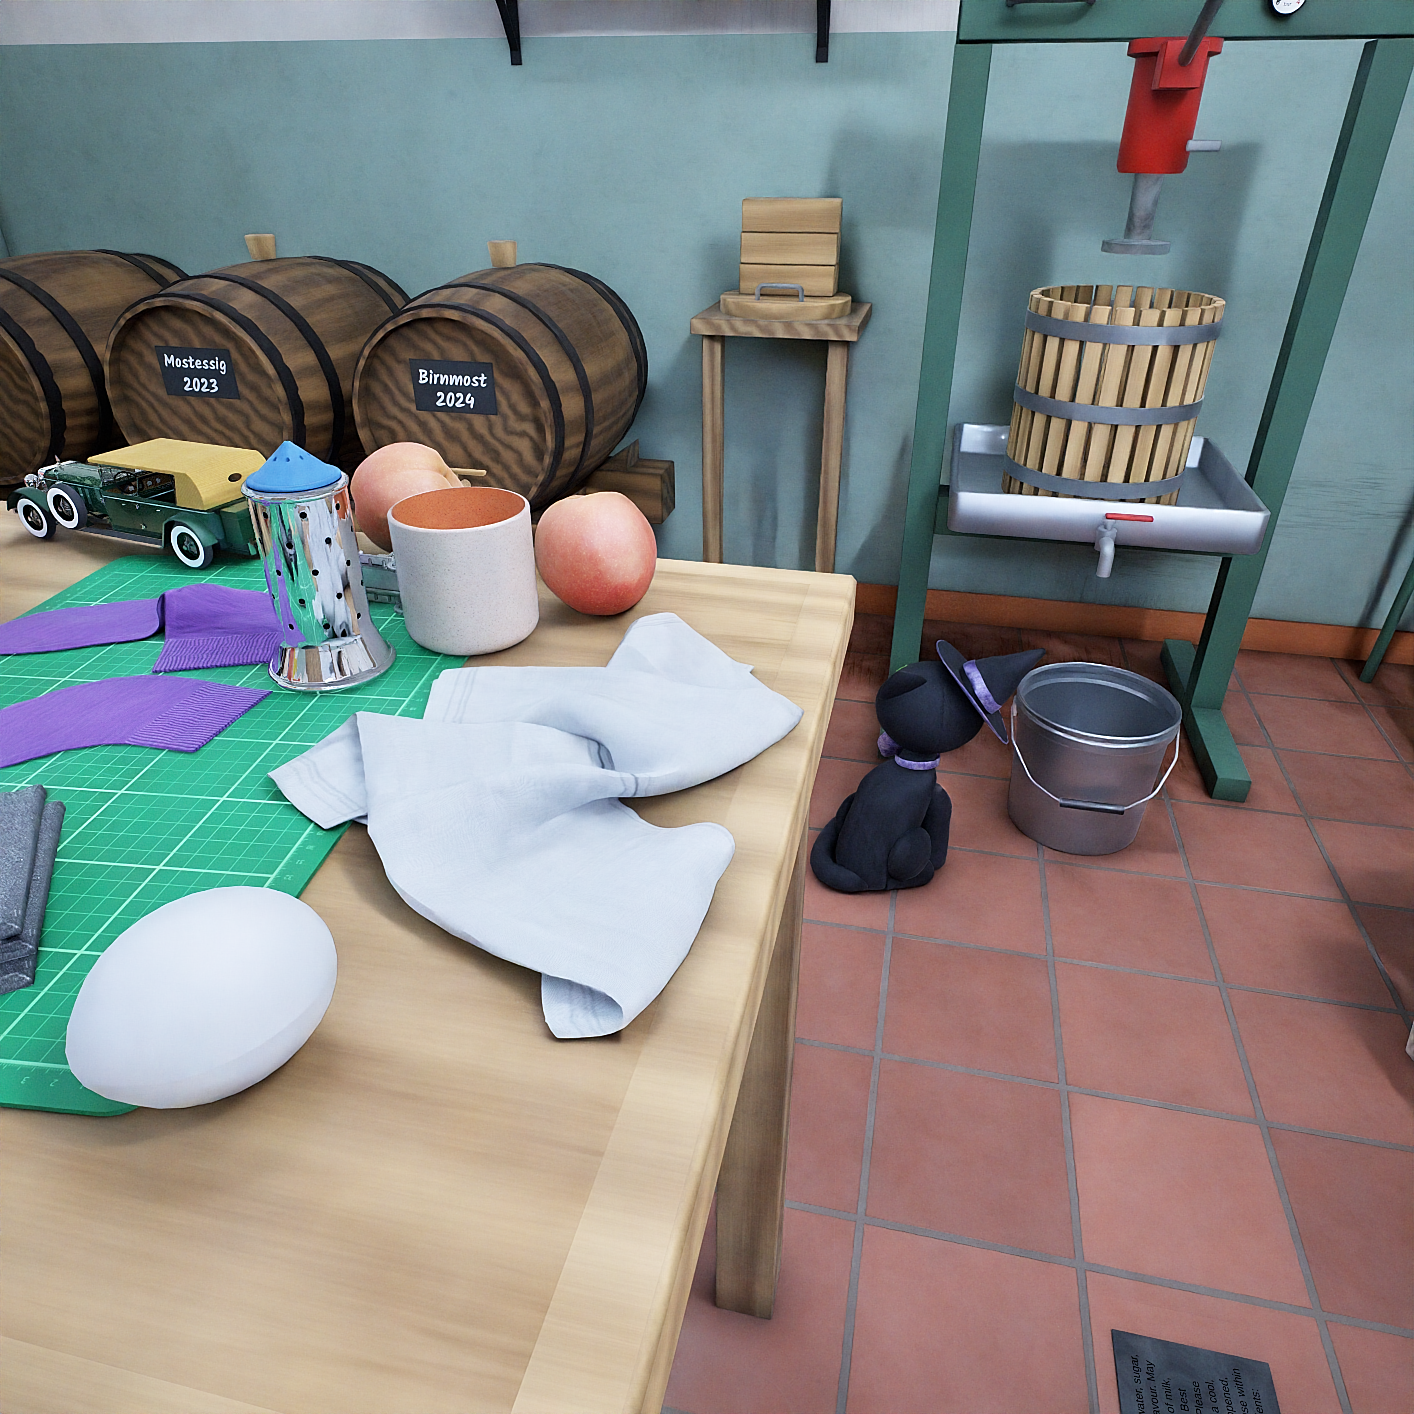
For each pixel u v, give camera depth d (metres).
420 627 0.572
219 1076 0.292
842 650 0.641
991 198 2.063
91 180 2.468
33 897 0.375
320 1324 0.258
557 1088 0.323
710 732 0.466
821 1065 1.317
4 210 2.558
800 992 1.430
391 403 1.879
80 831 0.436
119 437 2.233
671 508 2.385
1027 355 1.780
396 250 2.387
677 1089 0.323
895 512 2.433
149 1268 0.271
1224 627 1.961
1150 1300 1.053
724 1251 0.990
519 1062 0.332
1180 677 2.165
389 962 0.371
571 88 2.135
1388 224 1.938
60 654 0.583
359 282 2.194
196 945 0.292
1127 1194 1.158
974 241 2.109
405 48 2.168
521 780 0.416
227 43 2.243
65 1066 0.326
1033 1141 1.219
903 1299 1.052
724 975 0.366
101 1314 0.260
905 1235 1.114
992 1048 1.343
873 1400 0.968
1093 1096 1.277
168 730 0.505
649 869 0.392
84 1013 0.285
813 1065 1.317
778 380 2.339
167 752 0.492
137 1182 0.293
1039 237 2.079
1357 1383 0.983
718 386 2.077
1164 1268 1.083
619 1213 0.285
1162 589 2.381
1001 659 1.530
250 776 0.473
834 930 1.542
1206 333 1.650
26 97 2.403
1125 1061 1.325
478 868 0.410
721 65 2.053
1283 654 2.375
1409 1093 1.283
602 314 2.045
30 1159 0.299
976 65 1.604
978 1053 1.336
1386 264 1.970
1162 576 2.366
